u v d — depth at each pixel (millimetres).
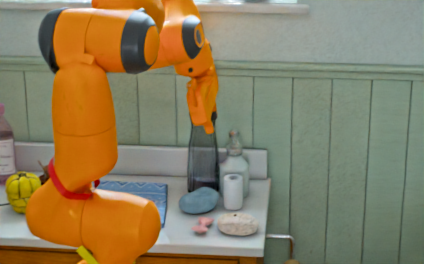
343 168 2557
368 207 2591
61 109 1717
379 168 2547
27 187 2358
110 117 1745
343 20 2425
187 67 2235
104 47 1732
